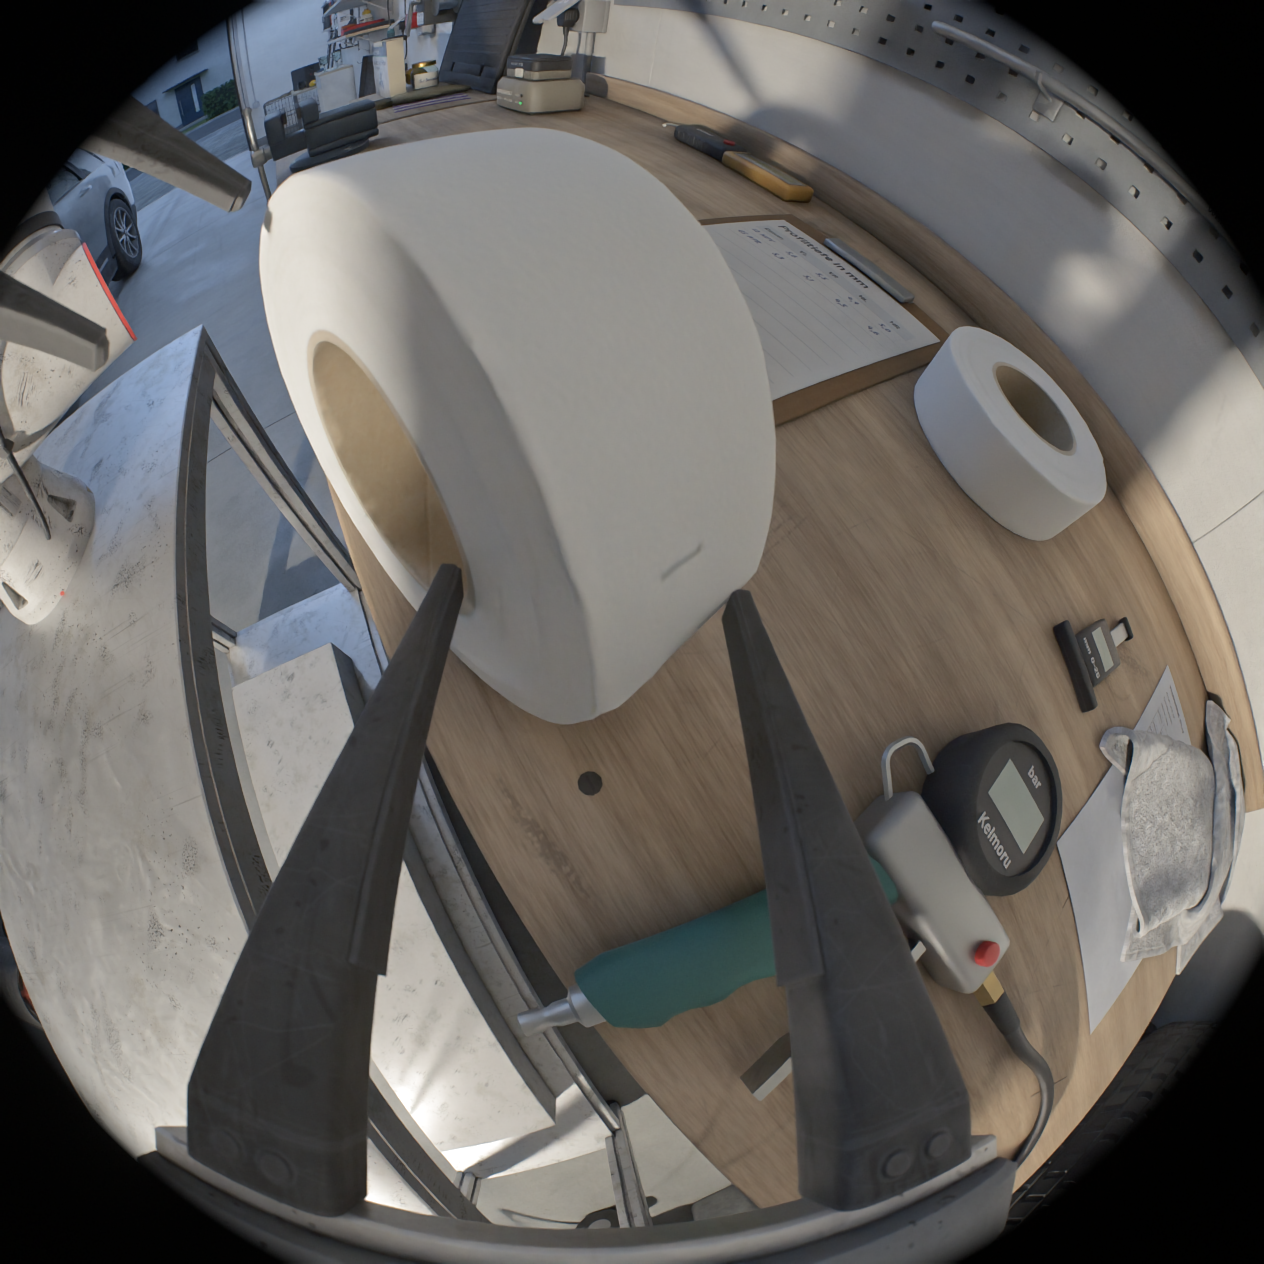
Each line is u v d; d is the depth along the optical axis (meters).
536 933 0.165
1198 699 0.247
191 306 1.505
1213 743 0.216
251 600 1.072
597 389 0.061
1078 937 0.172
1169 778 0.196
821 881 0.063
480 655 0.142
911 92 0.243
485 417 0.059
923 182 0.323
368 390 0.131
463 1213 0.158
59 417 0.189
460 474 0.075
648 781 0.190
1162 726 0.229
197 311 1.488
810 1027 0.052
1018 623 0.238
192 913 0.194
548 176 0.057
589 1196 0.636
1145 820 0.191
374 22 0.877
